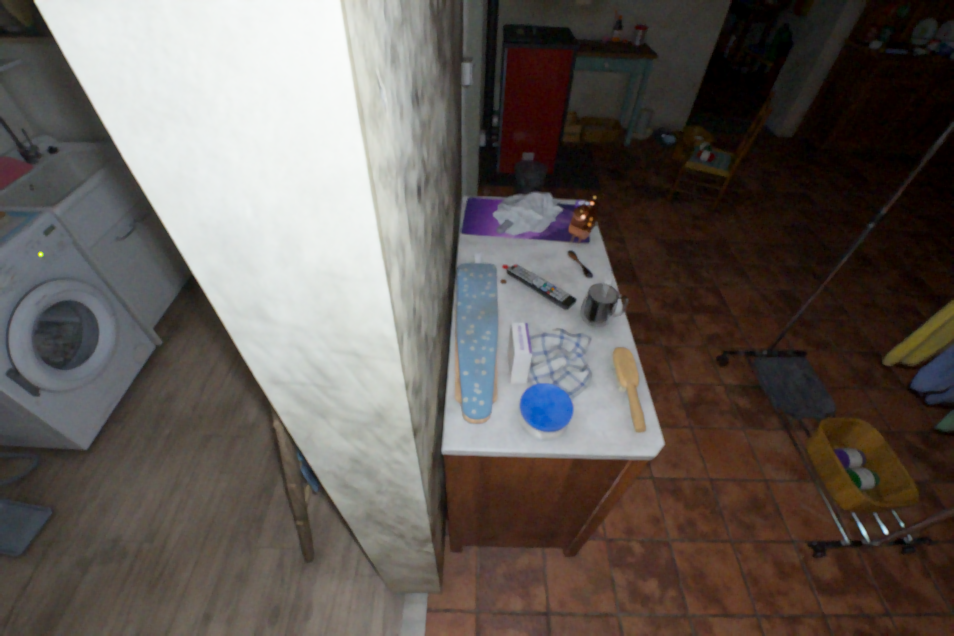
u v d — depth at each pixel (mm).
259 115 279
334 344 459
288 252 365
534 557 1575
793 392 1929
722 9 3504
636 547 1605
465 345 957
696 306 2519
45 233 1573
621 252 2862
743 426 1973
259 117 280
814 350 2307
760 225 3133
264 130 287
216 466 1783
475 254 1303
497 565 1554
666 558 1580
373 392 527
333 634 1397
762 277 2719
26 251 1505
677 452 1876
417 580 1325
